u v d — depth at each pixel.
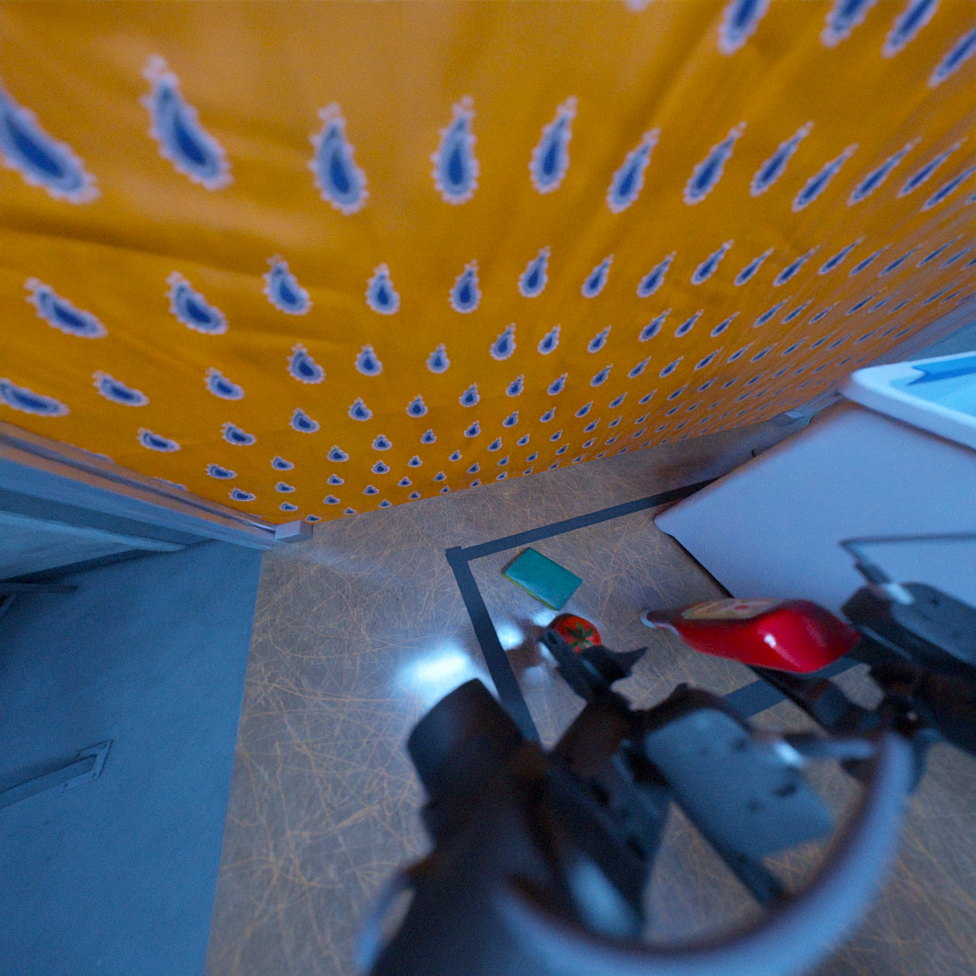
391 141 0.125
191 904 0.595
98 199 0.116
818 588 0.269
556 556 0.421
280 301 0.167
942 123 0.186
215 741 0.773
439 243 0.164
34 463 0.188
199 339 0.173
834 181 0.200
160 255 0.136
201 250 0.138
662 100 0.138
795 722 0.289
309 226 0.142
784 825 0.094
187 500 0.292
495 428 0.361
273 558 0.416
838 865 0.054
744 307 0.292
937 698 0.141
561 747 0.147
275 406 0.233
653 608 0.368
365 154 0.126
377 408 0.269
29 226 0.117
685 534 0.406
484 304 0.206
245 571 1.124
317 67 0.104
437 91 0.117
